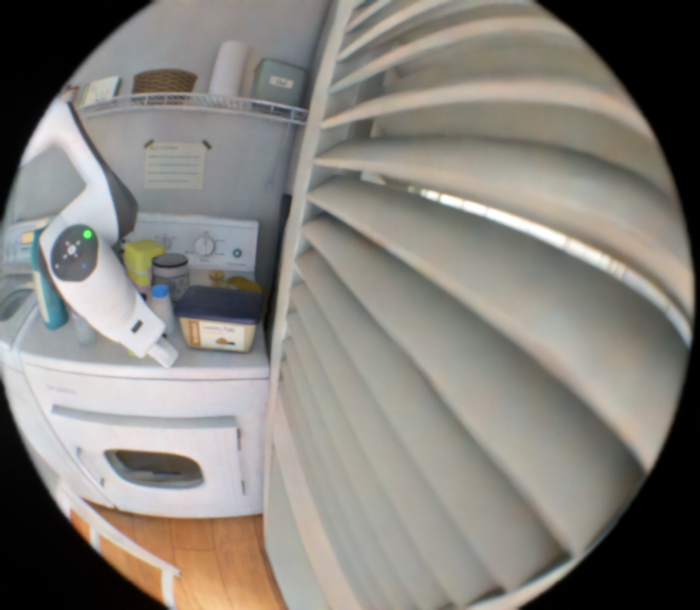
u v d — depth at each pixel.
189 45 0.631
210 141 0.880
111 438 0.442
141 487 0.566
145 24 0.431
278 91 0.680
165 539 0.655
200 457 0.566
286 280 0.277
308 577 0.232
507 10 0.070
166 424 0.495
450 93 0.074
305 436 0.221
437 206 0.111
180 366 0.479
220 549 0.725
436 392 0.103
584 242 0.082
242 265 0.960
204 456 0.569
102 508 0.596
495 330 0.084
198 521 0.805
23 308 0.376
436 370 0.086
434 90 0.081
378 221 0.126
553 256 0.064
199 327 0.507
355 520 0.134
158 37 0.534
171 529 0.714
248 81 0.812
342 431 0.160
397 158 0.109
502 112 0.098
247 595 0.559
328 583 0.170
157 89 0.539
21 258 0.515
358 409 0.140
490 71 0.101
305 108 0.864
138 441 0.474
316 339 0.196
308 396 0.222
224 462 0.605
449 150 0.091
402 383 0.114
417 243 0.099
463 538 0.074
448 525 0.081
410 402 0.106
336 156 0.171
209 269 0.912
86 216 0.234
